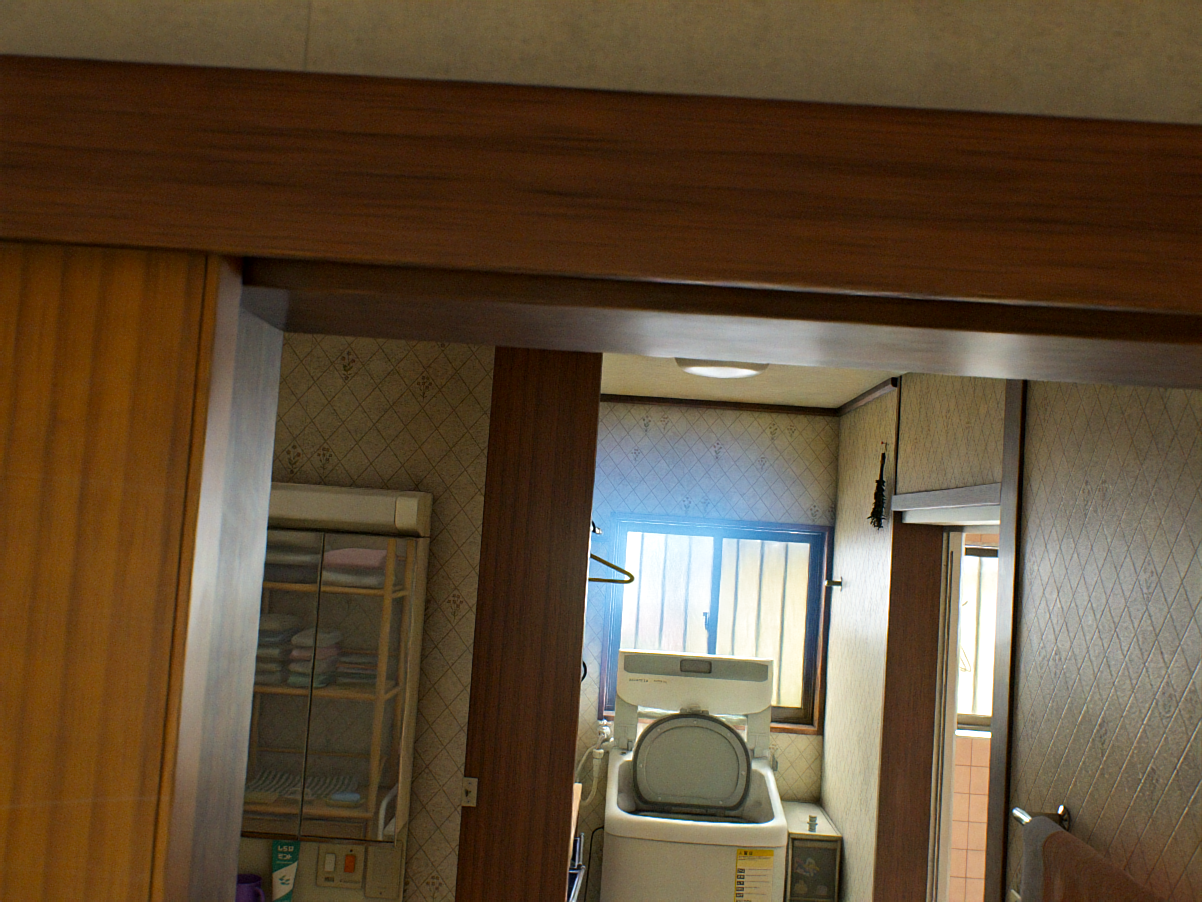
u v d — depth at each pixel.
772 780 3.901
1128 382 0.644
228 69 0.482
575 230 0.475
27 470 0.487
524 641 2.412
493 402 2.446
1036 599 2.116
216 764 0.600
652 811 3.987
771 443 4.239
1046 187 0.474
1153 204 0.473
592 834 4.059
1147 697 1.651
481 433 2.442
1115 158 0.474
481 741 2.399
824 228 0.474
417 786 2.395
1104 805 1.770
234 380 0.589
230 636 0.608
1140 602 1.692
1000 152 0.475
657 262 0.474
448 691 2.407
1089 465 1.913
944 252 0.473
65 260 0.493
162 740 0.479
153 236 0.478
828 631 4.190
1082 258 0.472
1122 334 0.524
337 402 2.451
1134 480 1.739
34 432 0.488
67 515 0.486
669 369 3.494
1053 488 2.068
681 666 4.088
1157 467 1.666
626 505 4.231
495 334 0.623
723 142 0.477
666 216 0.475
